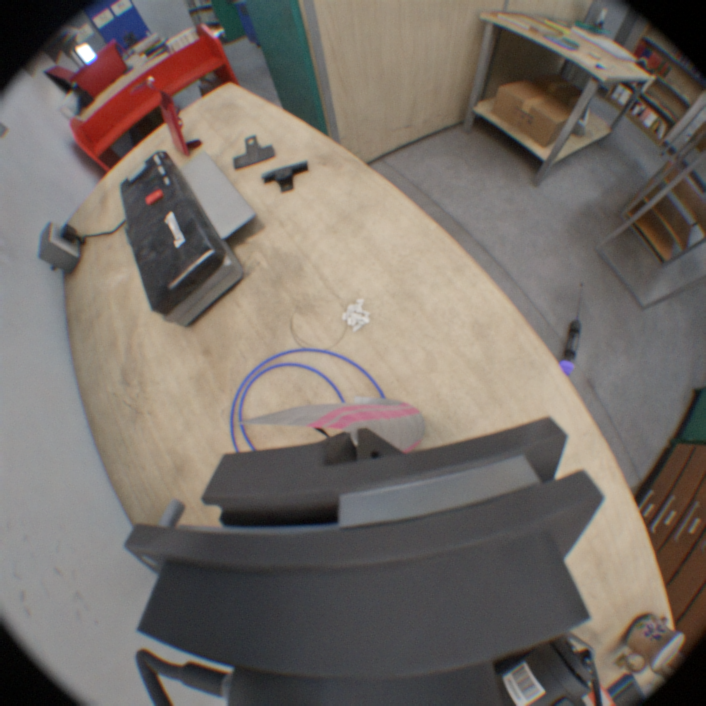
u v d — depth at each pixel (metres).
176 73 0.670
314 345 0.308
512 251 1.225
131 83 0.564
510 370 0.284
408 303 0.307
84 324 0.357
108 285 0.364
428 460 0.053
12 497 0.134
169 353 0.325
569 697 0.058
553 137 1.032
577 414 0.266
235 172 0.374
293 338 0.312
